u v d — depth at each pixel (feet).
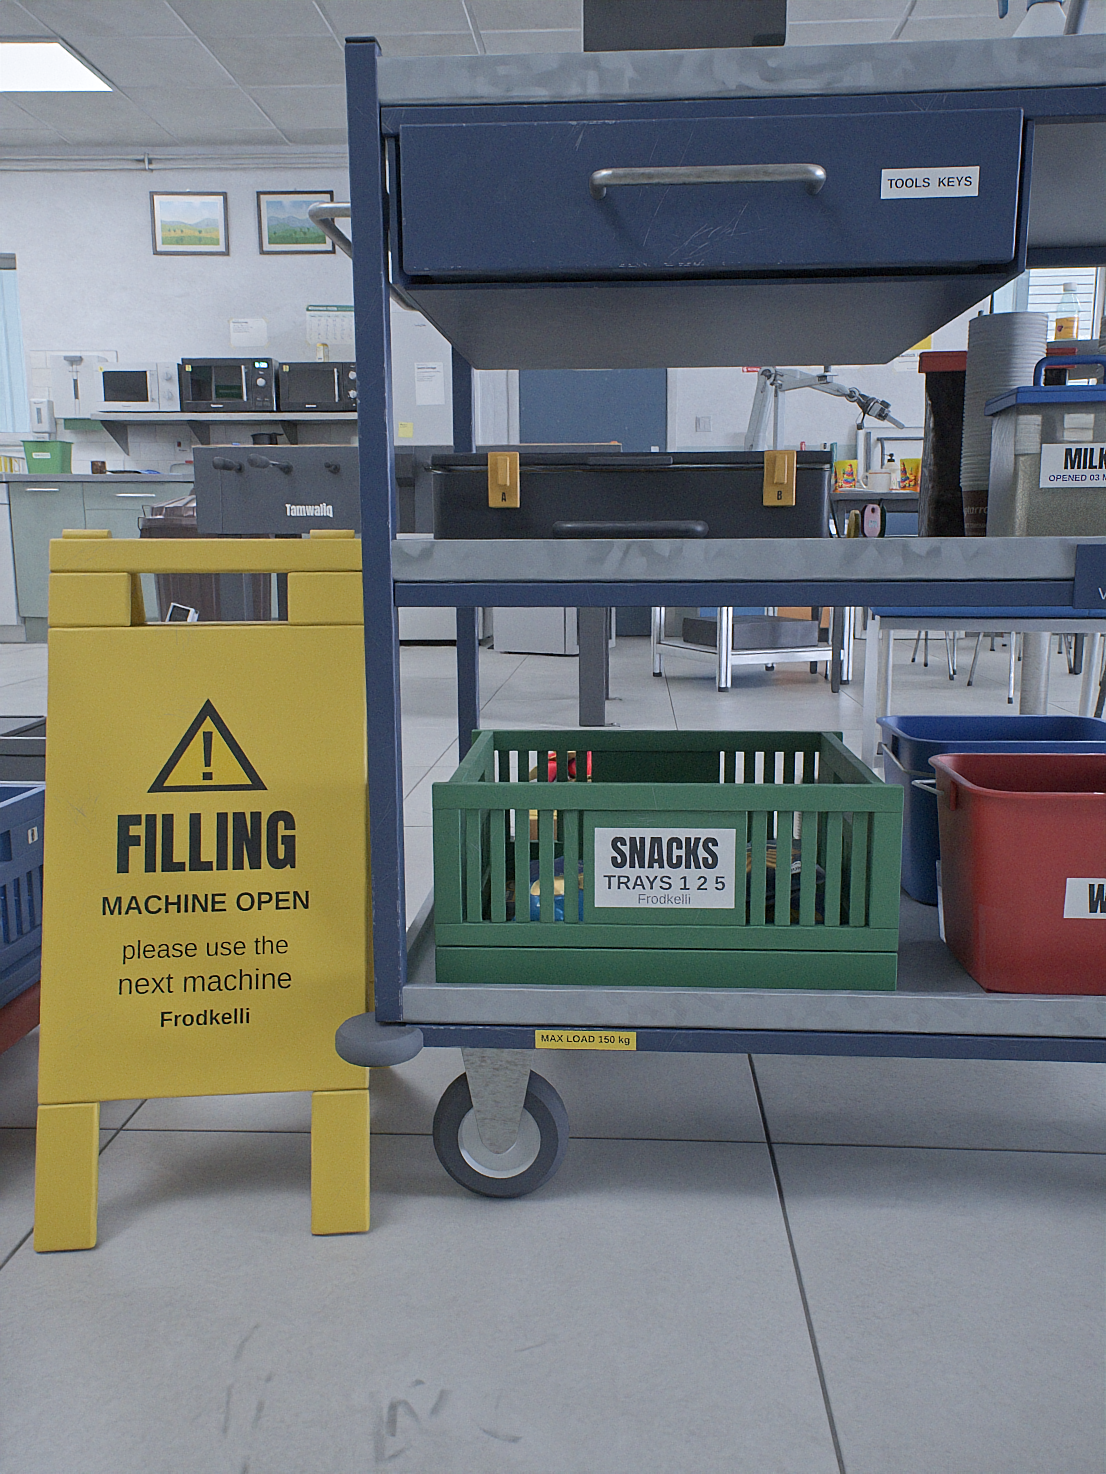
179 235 22.945
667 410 22.969
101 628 3.660
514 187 3.091
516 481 3.408
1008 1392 2.916
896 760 4.353
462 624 5.007
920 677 16.915
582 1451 2.726
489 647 21.294
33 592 22.227
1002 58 2.995
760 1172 3.881
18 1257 3.469
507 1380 2.948
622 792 3.456
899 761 4.341
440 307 3.488
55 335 23.375
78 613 3.657
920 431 22.701
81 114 21.079
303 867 3.632
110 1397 2.911
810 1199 3.730
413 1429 2.795
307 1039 3.583
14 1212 3.691
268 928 3.606
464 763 3.786
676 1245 3.490
